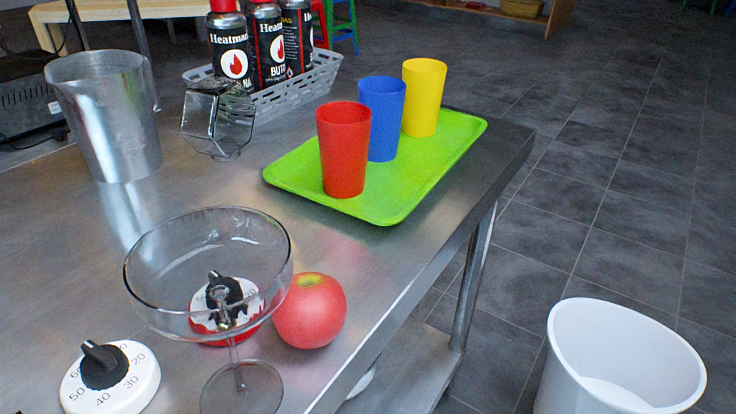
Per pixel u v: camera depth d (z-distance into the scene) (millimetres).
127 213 600
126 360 385
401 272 527
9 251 535
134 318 462
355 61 3530
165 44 3728
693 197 2133
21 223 577
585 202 2074
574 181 2216
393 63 3519
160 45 3703
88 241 554
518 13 4220
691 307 1578
